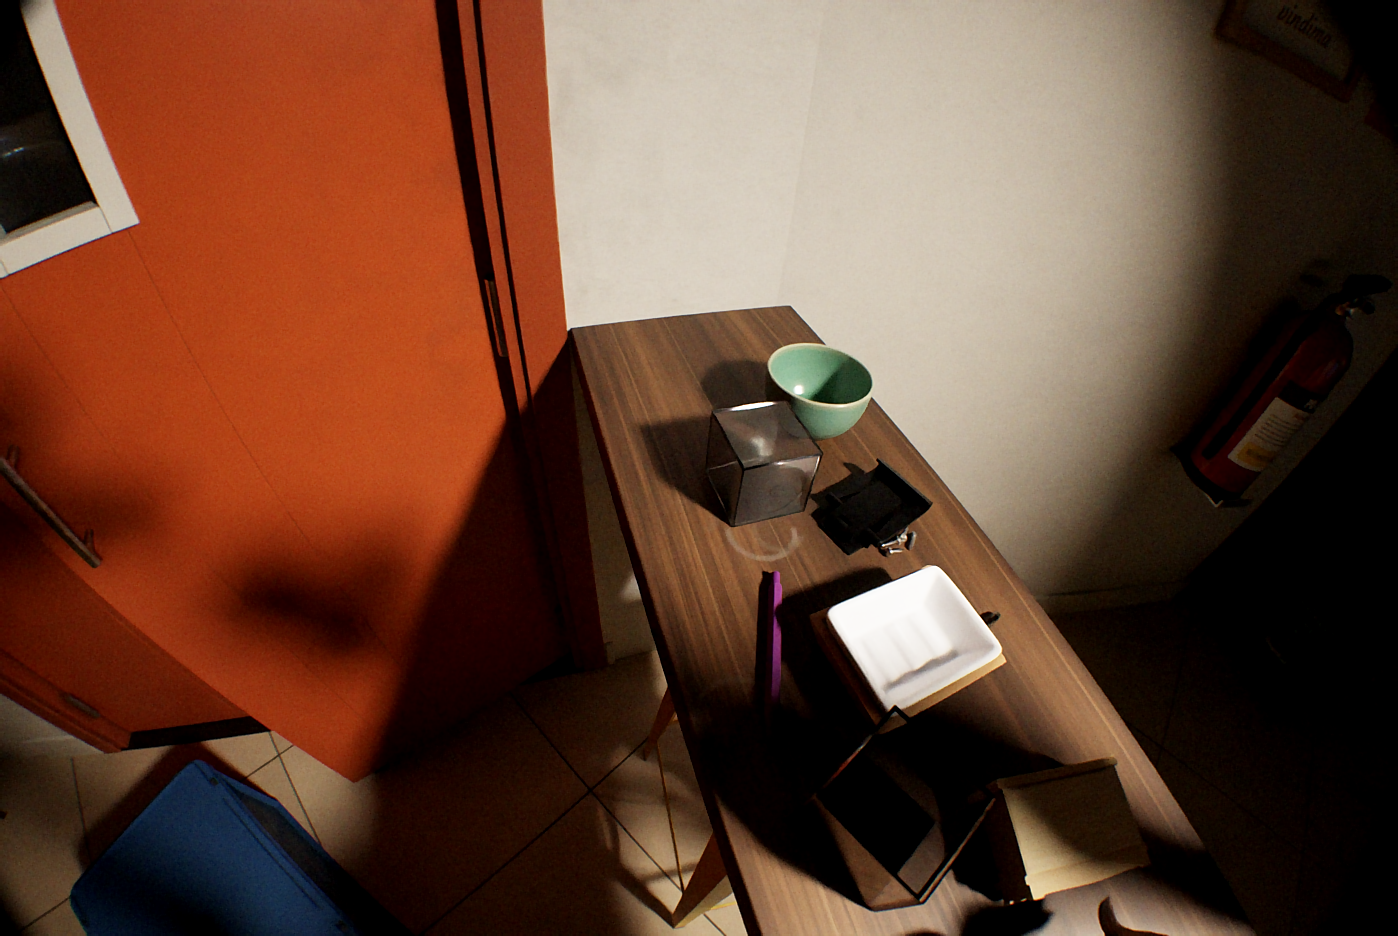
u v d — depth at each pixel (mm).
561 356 741
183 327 473
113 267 396
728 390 639
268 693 828
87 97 305
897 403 954
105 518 505
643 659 1475
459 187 591
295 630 798
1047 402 967
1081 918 264
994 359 891
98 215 360
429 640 1041
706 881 694
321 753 1014
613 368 660
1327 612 1141
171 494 552
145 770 1087
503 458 895
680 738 1323
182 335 476
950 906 278
